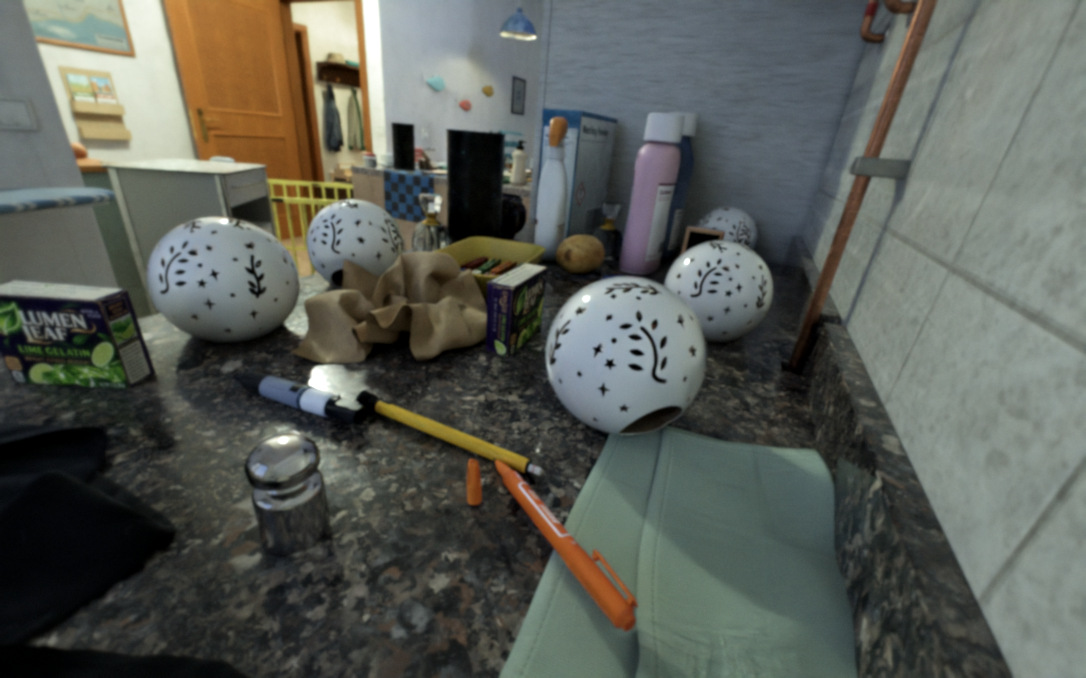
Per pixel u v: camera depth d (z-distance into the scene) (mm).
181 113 3442
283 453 204
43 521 203
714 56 850
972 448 183
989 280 204
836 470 278
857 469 246
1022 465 154
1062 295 157
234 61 3558
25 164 1191
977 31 296
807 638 196
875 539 203
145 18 3117
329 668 175
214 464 271
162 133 3365
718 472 298
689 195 953
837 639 197
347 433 308
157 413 312
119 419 303
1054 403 147
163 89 3305
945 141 299
